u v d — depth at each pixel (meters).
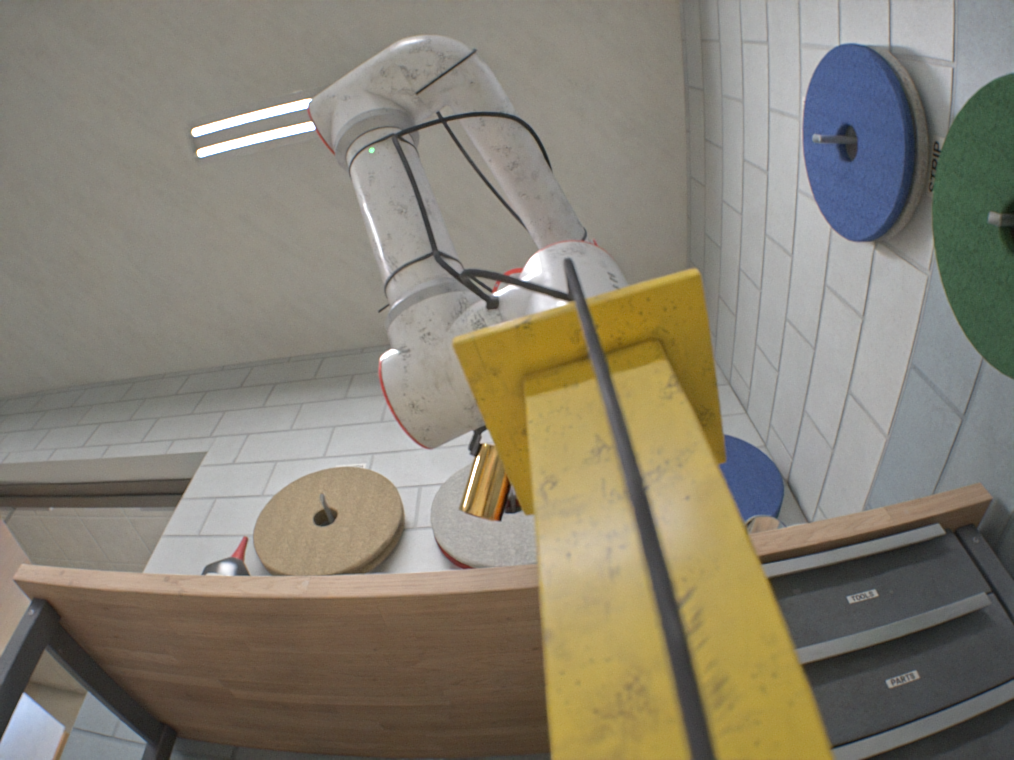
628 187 2.507
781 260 1.638
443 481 1.990
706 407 0.438
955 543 0.744
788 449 1.729
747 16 1.494
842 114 1.025
